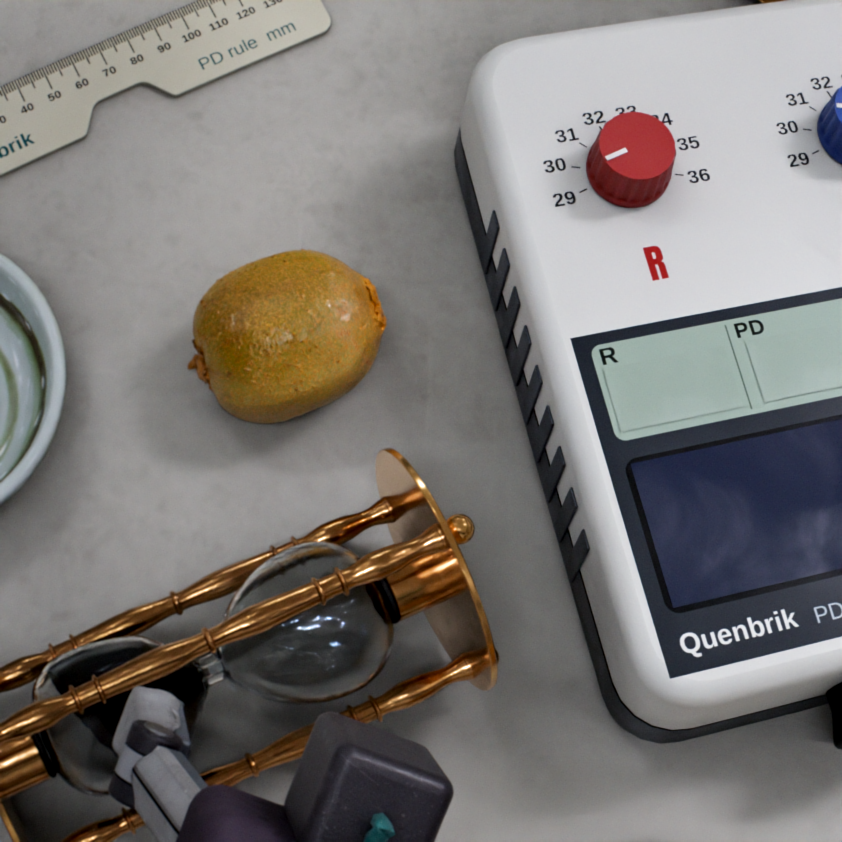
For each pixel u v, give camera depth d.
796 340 0.584
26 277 0.569
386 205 0.631
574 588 0.588
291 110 0.635
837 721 0.570
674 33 0.613
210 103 0.630
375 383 0.609
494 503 0.604
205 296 0.575
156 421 0.588
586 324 0.571
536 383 0.578
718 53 0.614
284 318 0.564
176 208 0.614
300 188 0.626
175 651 0.497
